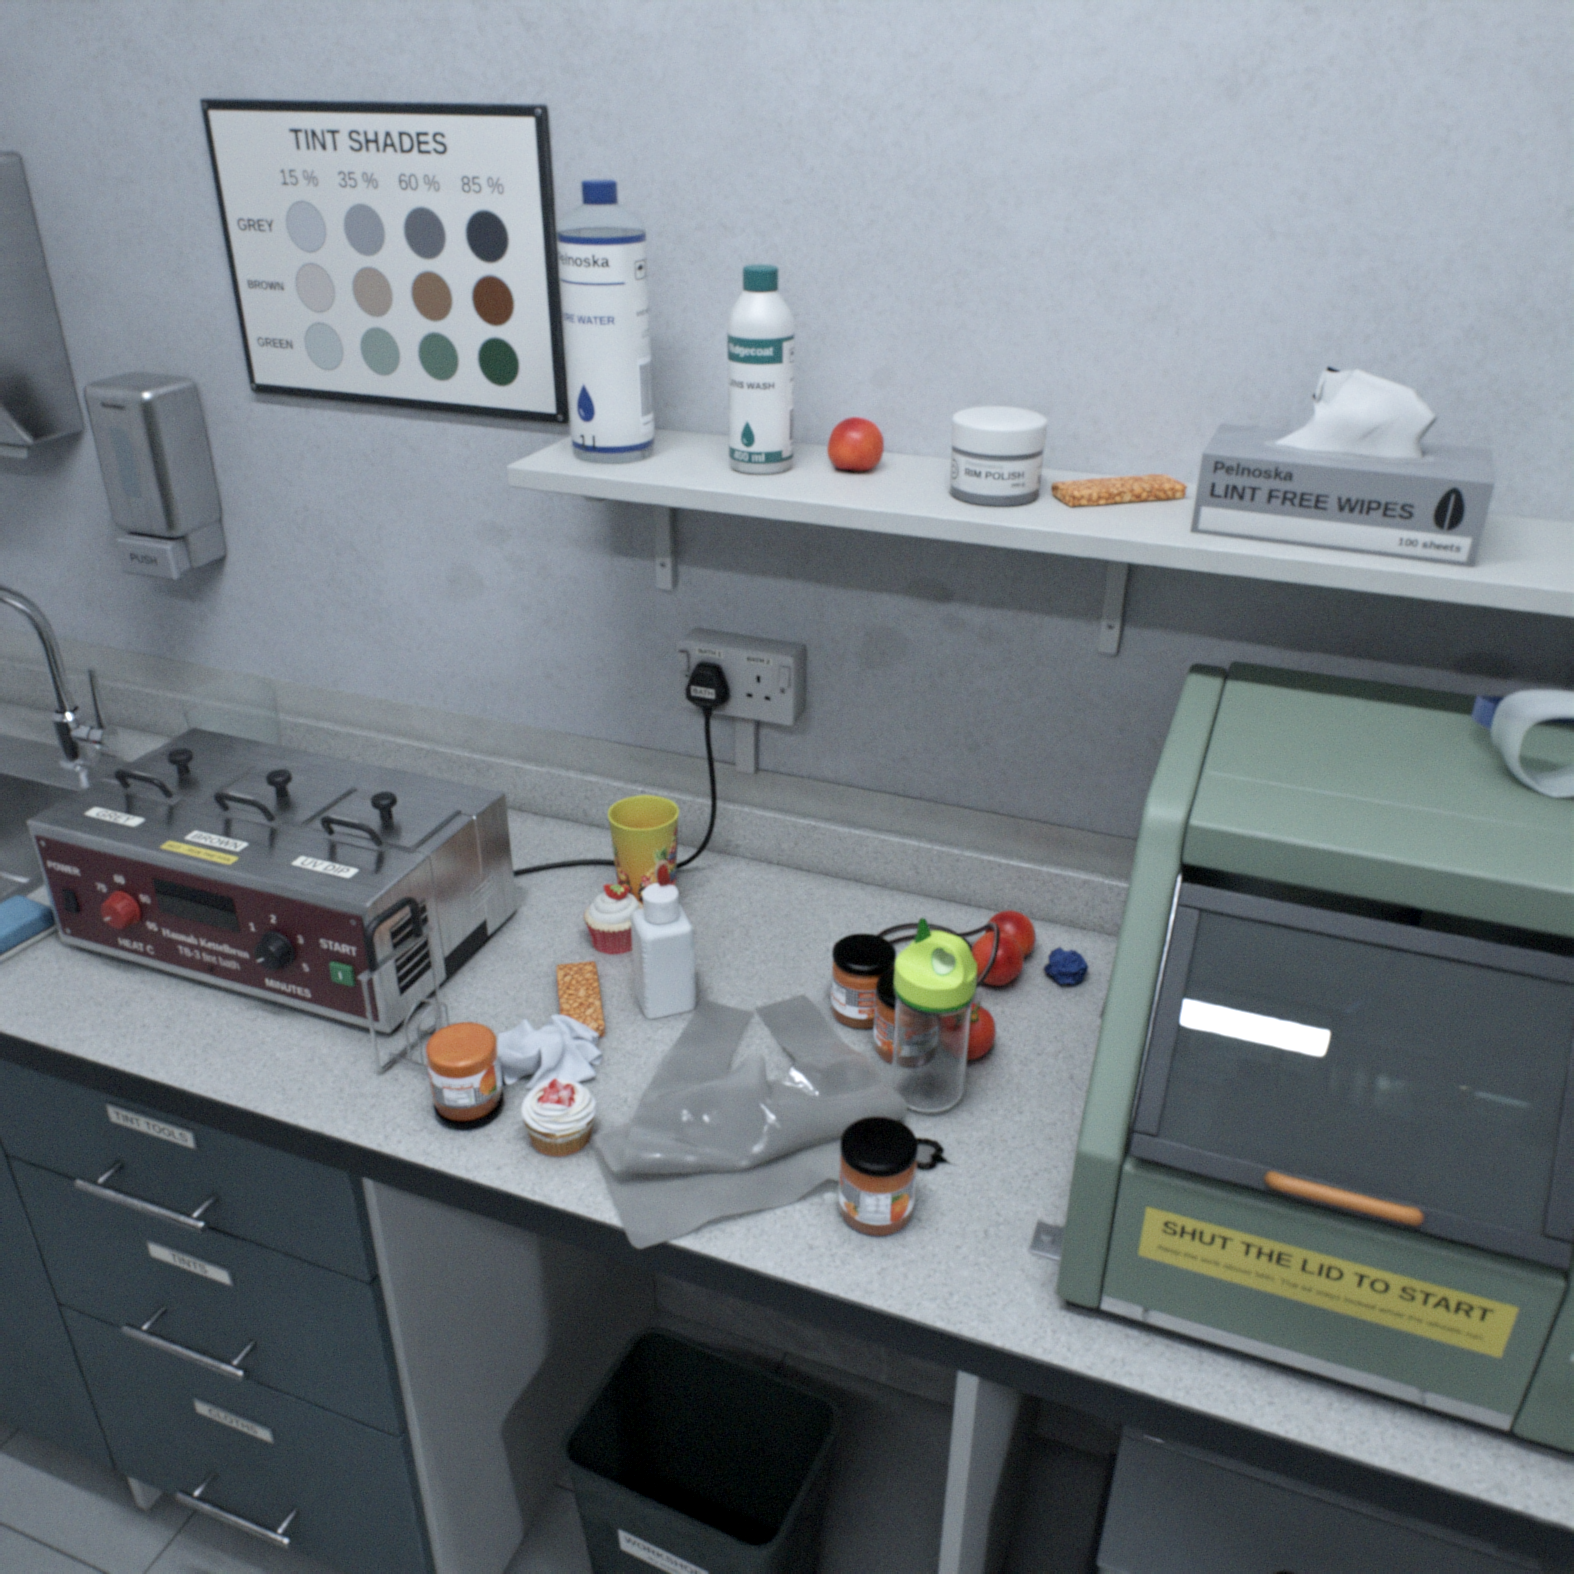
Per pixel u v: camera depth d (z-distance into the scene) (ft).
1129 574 4.557
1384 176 3.798
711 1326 7.050
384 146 4.835
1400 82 3.691
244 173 5.092
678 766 5.584
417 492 5.484
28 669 6.738
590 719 5.664
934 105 4.146
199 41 4.964
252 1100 4.298
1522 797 3.454
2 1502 6.181
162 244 5.414
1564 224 3.694
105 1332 5.414
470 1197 4.020
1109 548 3.878
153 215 5.369
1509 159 3.676
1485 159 3.696
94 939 4.915
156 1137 4.649
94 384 5.490
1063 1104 4.294
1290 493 3.737
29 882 5.408
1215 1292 3.360
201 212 5.281
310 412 5.506
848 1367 6.781
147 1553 5.974
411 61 4.699
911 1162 3.726
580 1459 5.422
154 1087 4.384
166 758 5.165
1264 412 4.181
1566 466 3.945
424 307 5.059
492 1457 5.599
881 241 4.380
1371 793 3.470
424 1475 5.098
